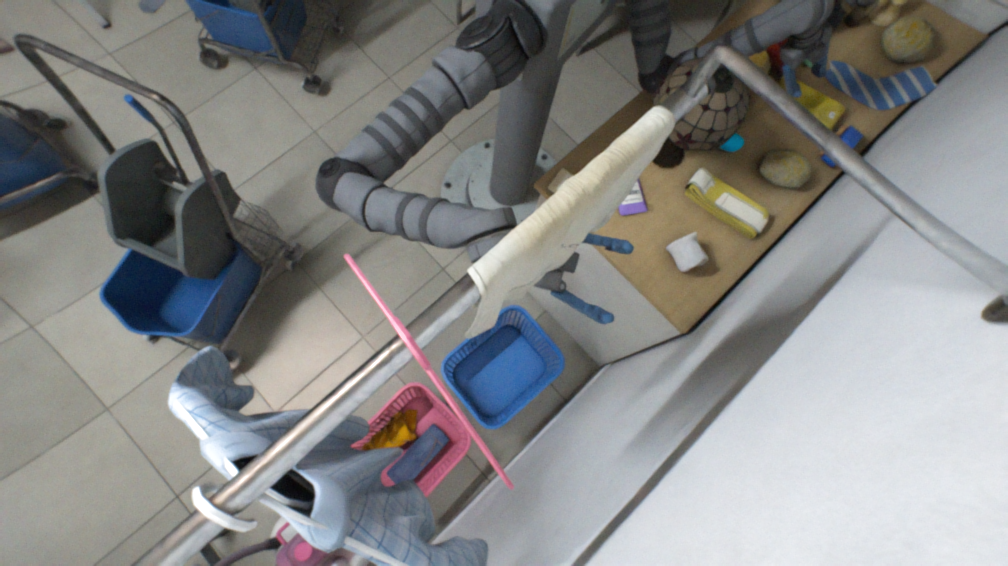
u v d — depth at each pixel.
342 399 0.430
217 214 1.562
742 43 1.216
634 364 1.587
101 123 2.212
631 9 1.257
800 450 0.484
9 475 1.866
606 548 0.645
